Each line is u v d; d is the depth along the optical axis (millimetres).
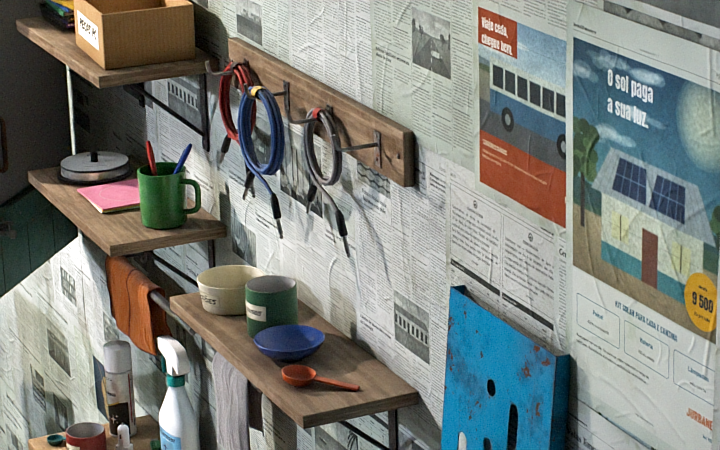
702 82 1996
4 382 4930
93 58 3220
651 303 2153
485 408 2492
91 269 4059
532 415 2388
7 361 4864
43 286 4425
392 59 2631
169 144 3493
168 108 3272
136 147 3662
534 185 2343
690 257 2069
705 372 2080
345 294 2904
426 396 2710
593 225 2237
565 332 2338
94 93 3847
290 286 2938
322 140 2885
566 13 2214
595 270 2249
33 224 3875
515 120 2361
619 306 2215
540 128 2309
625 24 2106
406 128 2620
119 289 3638
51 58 3874
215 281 3071
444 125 2528
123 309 3637
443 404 2593
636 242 2161
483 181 2458
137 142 3653
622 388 2239
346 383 2741
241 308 3000
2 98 3684
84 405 4284
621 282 2203
